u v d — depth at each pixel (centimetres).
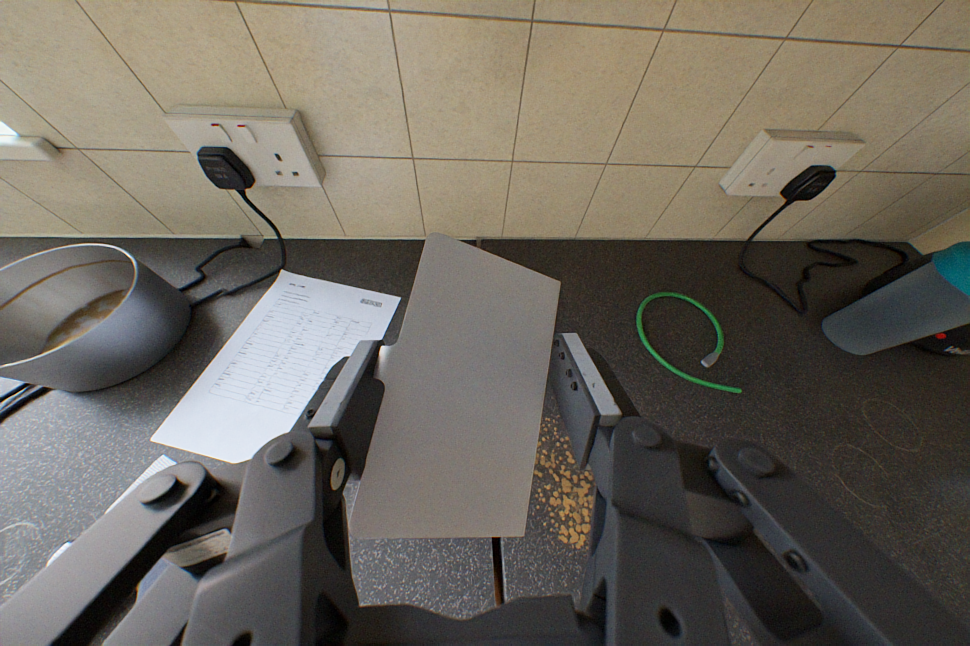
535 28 31.0
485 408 9.6
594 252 56.1
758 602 5.2
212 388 38.1
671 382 42.6
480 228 54.2
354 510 7.7
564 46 32.5
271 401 37.7
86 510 30.7
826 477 37.0
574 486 34.7
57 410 35.6
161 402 36.8
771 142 40.1
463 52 32.4
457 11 29.6
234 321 43.5
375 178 44.6
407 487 8.3
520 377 10.3
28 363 30.0
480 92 35.7
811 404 42.1
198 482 5.3
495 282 10.4
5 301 35.9
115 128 36.9
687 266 55.6
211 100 34.9
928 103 39.8
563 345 8.9
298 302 45.9
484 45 32.0
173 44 30.5
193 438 34.9
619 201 50.8
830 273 57.0
